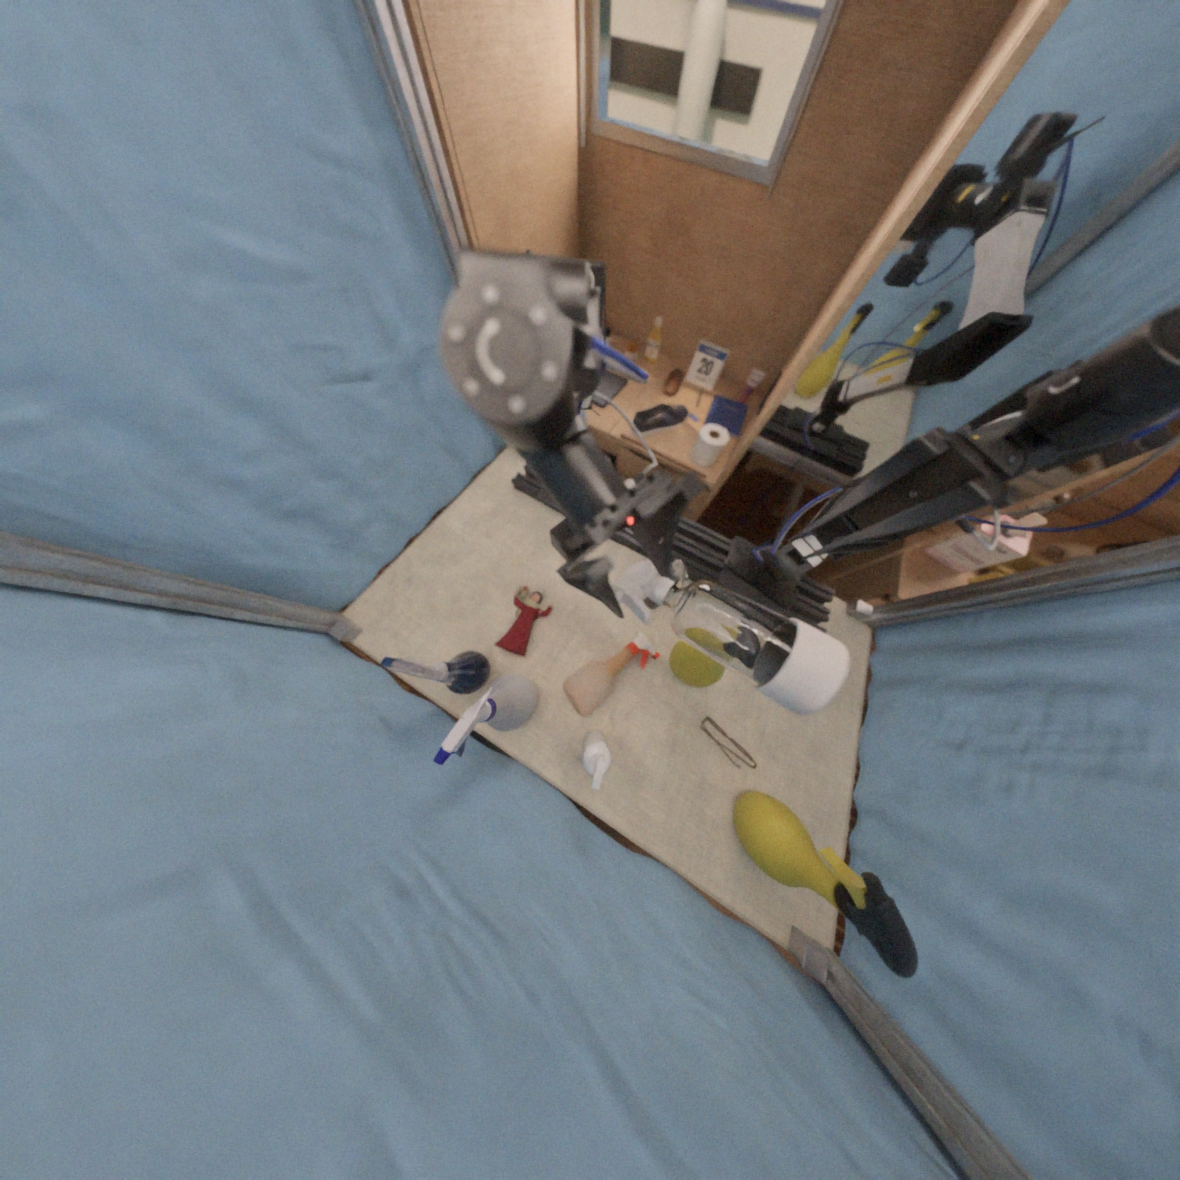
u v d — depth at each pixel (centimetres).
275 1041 12.7
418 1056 14.6
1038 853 33.4
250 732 26.9
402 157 38.1
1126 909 27.3
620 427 98.8
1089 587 38.8
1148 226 30.6
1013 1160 25.6
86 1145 9.3
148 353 29.1
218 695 29.6
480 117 59.8
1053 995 28.7
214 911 15.7
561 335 10.8
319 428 44.1
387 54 30.9
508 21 56.2
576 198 89.8
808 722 59.5
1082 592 39.6
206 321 30.9
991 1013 31.0
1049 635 41.9
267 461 40.6
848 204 69.0
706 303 99.5
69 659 23.5
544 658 61.5
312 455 45.3
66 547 29.3
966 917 35.6
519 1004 19.1
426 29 48.0
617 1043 21.0
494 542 72.5
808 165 68.0
